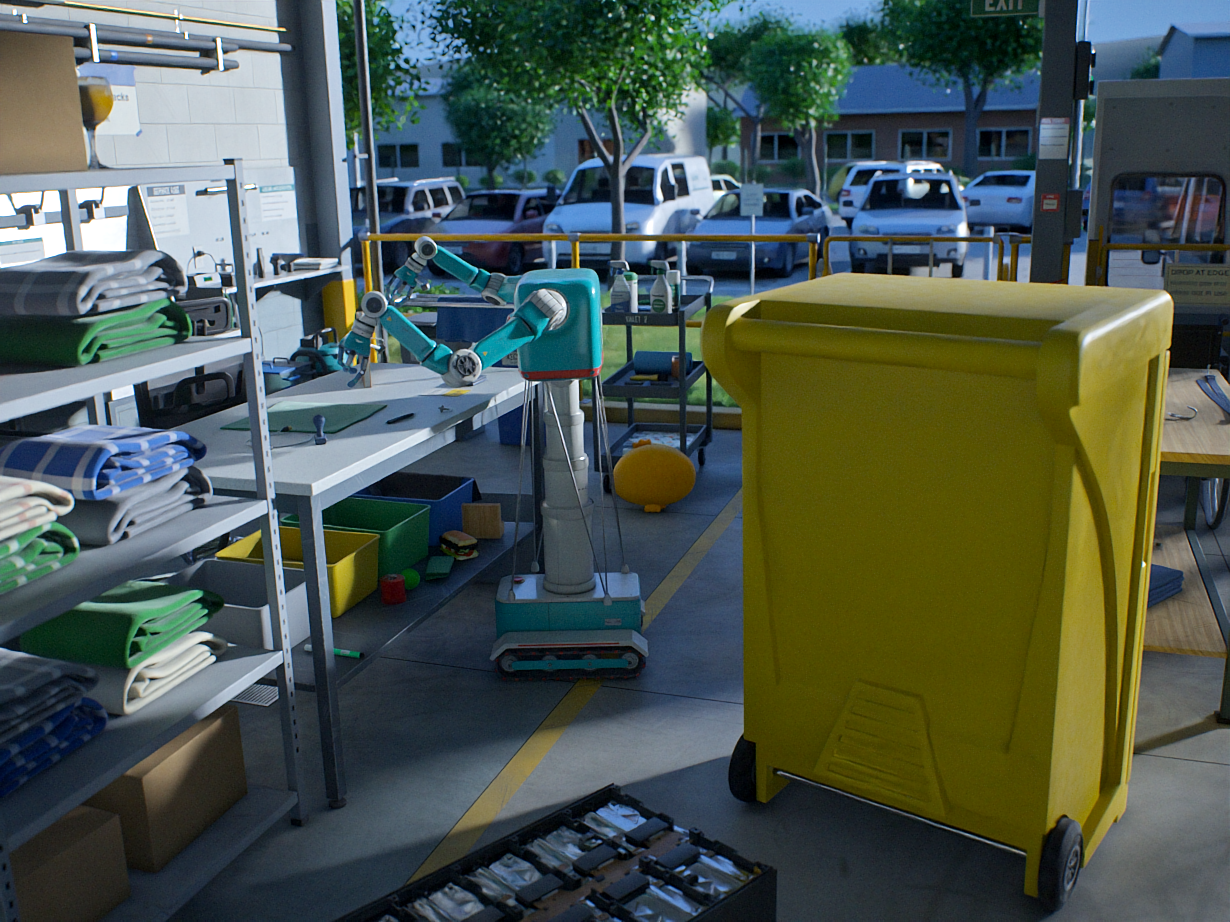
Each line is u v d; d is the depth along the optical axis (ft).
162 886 8.548
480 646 13.380
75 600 7.332
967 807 8.638
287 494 9.533
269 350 23.507
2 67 6.941
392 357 43.460
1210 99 19.640
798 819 9.820
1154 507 9.050
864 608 8.858
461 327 14.876
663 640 13.423
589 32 44.038
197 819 9.143
